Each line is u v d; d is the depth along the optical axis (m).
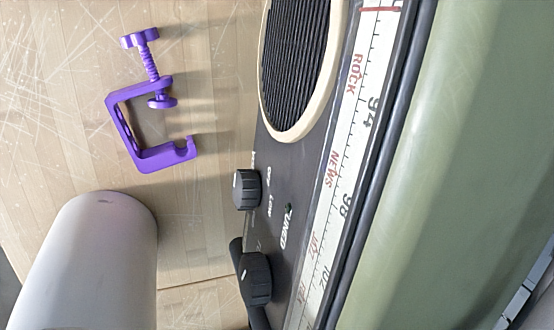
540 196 0.126
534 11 0.079
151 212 0.278
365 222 0.112
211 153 0.270
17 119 0.209
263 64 0.213
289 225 0.177
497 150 0.100
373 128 0.099
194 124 0.254
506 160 0.104
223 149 0.272
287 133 0.167
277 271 0.197
